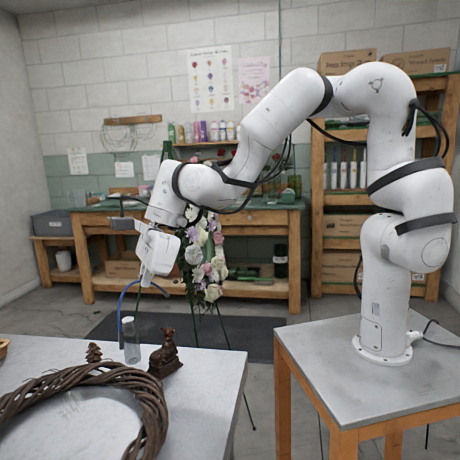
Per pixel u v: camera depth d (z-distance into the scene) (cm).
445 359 70.2
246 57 294.0
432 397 60.1
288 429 89.6
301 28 280.6
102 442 51.4
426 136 250.5
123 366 64.9
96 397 60.9
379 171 62.4
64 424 55.2
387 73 54.6
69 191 358.5
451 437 151.4
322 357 72.7
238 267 309.1
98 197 306.1
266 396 180.3
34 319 277.6
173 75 309.3
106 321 267.1
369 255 68.7
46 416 57.1
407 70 243.4
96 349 70.1
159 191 66.7
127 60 313.9
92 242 335.3
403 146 60.0
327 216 281.1
